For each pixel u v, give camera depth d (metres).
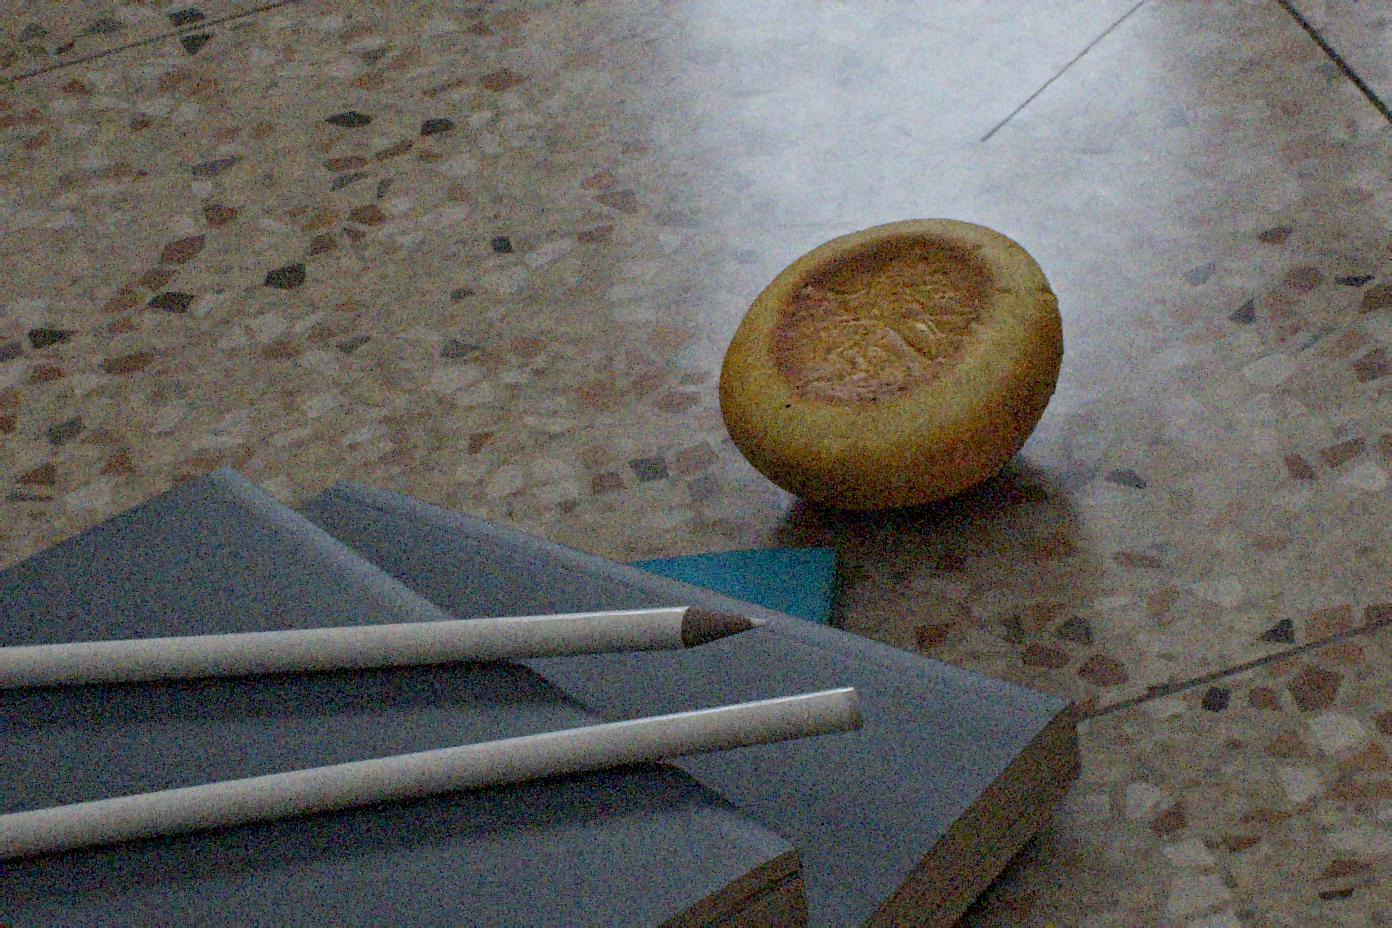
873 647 0.717
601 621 0.689
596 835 0.648
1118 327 0.840
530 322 0.885
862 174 0.915
